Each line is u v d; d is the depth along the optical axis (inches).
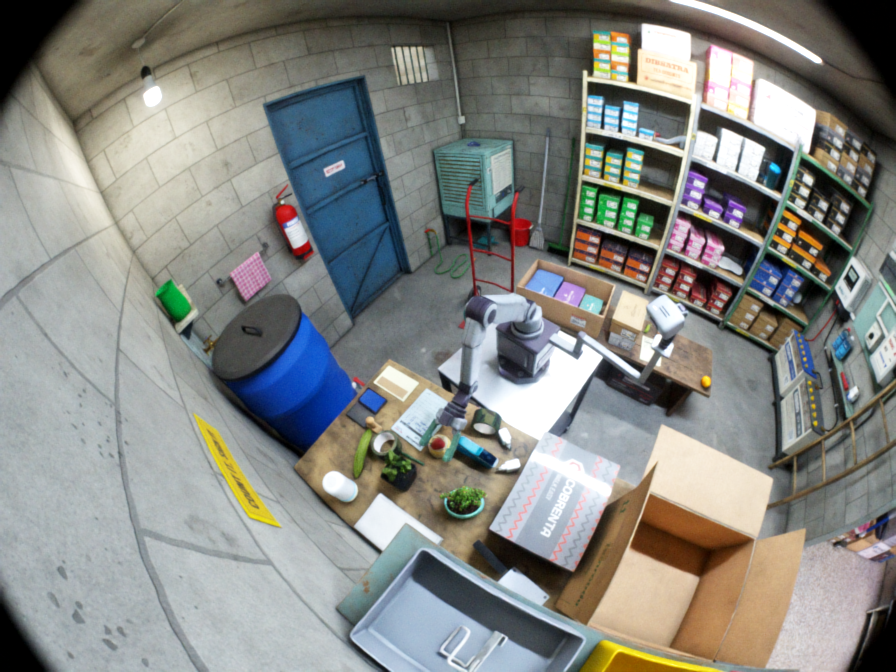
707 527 20.11
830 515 20.66
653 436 66.46
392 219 103.95
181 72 24.53
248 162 51.59
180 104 29.46
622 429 69.63
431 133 96.17
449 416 32.60
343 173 79.96
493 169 97.57
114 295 15.45
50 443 2.64
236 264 61.37
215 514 10.52
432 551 11.52
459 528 32.20
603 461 29.95
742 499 18.36
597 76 57.76
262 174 56.33
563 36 57.36
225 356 37.72
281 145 59.04
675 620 18.62
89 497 3.38
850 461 20.36
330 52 49.53
